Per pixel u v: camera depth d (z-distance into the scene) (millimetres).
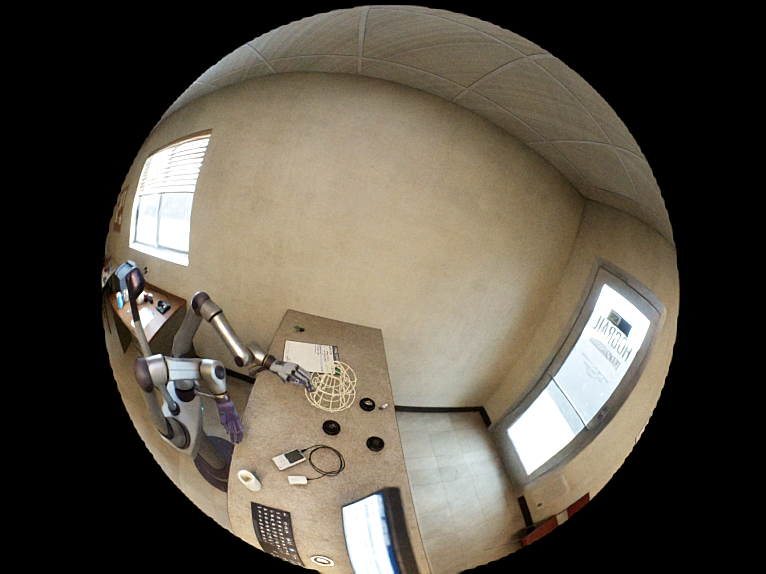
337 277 1444
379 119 1052
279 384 909
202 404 706
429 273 1509
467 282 1572
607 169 631
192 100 481
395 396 1986
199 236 1161
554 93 384
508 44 196
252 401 757
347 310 1551
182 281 1262
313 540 275
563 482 743
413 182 1249
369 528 248
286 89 840
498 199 1338
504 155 1201
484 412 2230
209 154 920
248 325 1506
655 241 501
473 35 237
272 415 744
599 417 831
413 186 1260
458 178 1260
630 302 856
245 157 1015
